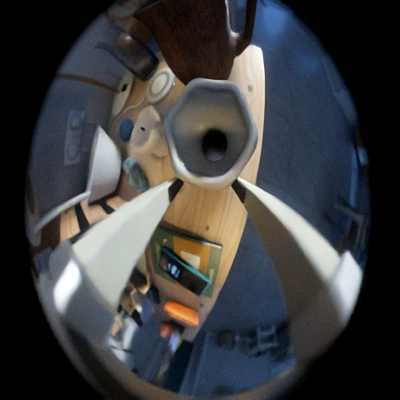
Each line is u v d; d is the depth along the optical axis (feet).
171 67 0.294
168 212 0.771
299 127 1.661
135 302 0.714
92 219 0.462
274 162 2.311
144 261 0.952
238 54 0.249
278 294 3.018
